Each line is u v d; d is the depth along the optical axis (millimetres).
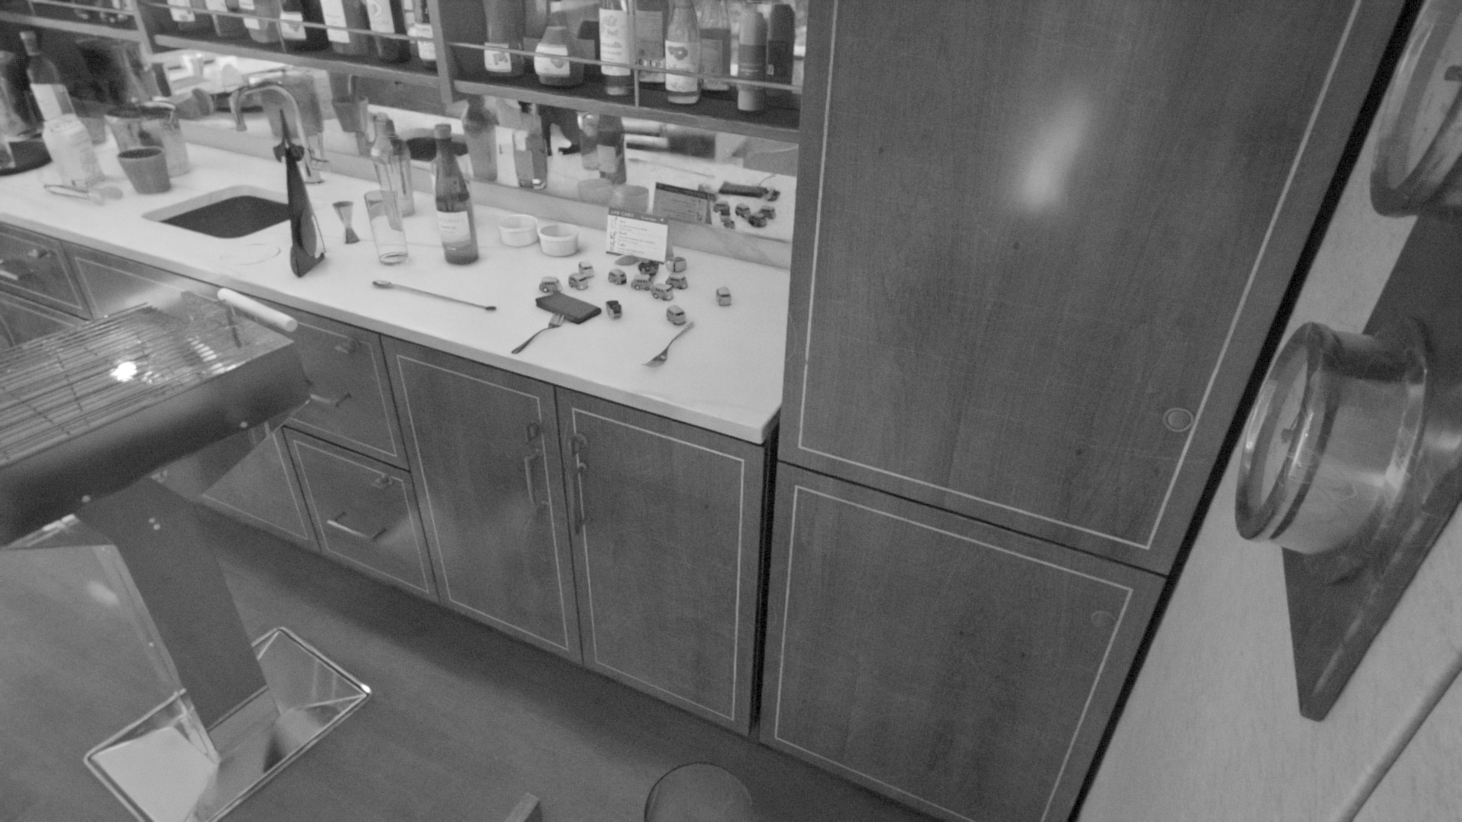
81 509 1240
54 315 2227
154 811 1729
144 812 1731
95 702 1953
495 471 1728
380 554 2091
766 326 1639
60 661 2048
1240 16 843
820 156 1103
